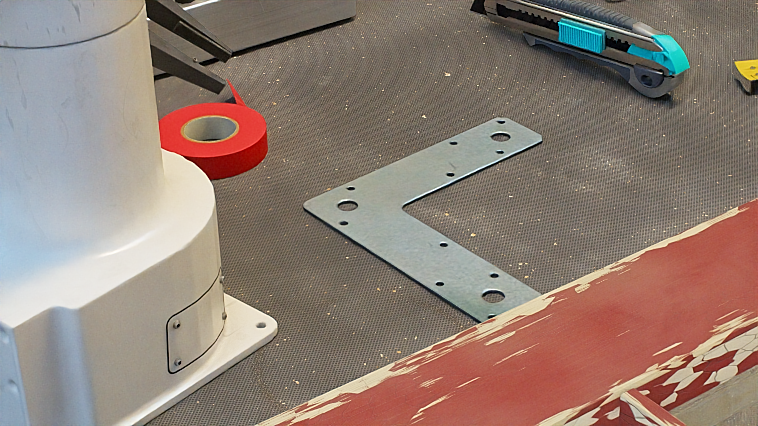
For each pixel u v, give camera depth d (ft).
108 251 2.206
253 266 2.622
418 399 2.082
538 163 2.894
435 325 2.468
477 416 2.049
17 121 2.102
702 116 3.035
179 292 2.248
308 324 2.478
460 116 3.056
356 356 2.403
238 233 2.711
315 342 2.436
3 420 2.202
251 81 3.204
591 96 3.116
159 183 2.271
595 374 2.120
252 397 2.323
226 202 2.800
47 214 2.174
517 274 2.585
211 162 2.849
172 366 2.291
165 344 2.262
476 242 2.670
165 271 2.208
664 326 2.210
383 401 2.080
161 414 2.294
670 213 2.736
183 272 2.242
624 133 2.984
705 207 2.750
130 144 2.174
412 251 2.637
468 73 3.214
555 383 2.105
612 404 2.075
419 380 2.117
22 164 2.138
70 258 2.193
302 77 3.215
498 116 3.053
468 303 2.504
